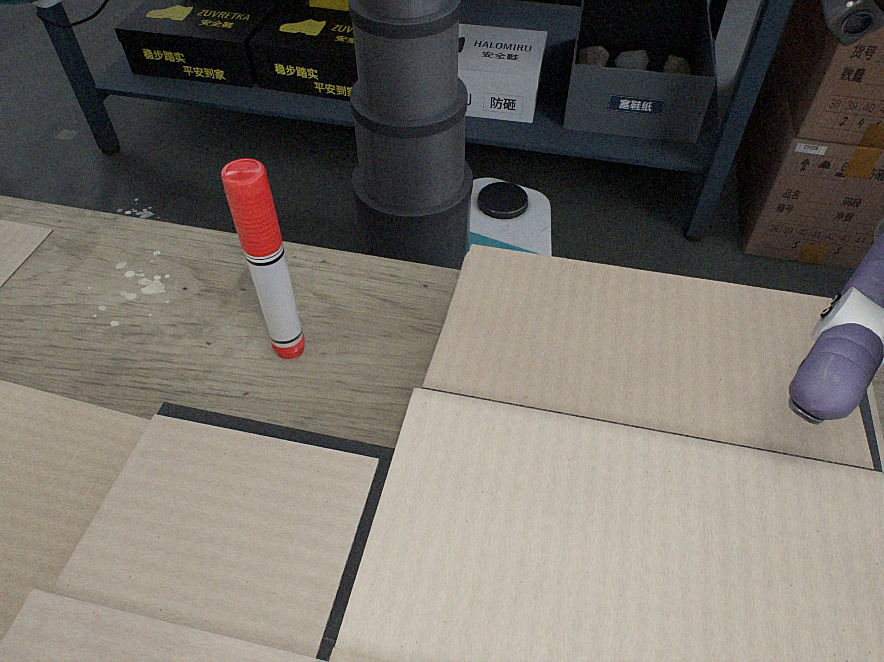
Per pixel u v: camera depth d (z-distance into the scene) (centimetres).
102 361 38.5
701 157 153.8
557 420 31.0
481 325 34.6
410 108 79.2
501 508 28.3
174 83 174.2
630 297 35.9
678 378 32.5
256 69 168.8
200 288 42.2
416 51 74.1
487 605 25.8
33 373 38.0
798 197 145.4
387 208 89.3
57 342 39.4
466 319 34.9
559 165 181.6
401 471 29.4
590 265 37.4
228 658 24.6
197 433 30.6
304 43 163.0
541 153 185.0
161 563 26.8
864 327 17.7
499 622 25.4
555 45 186.3
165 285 42.3
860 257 153.1
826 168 139.2
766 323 34.7
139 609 25.7
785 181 143.4
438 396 31.9
